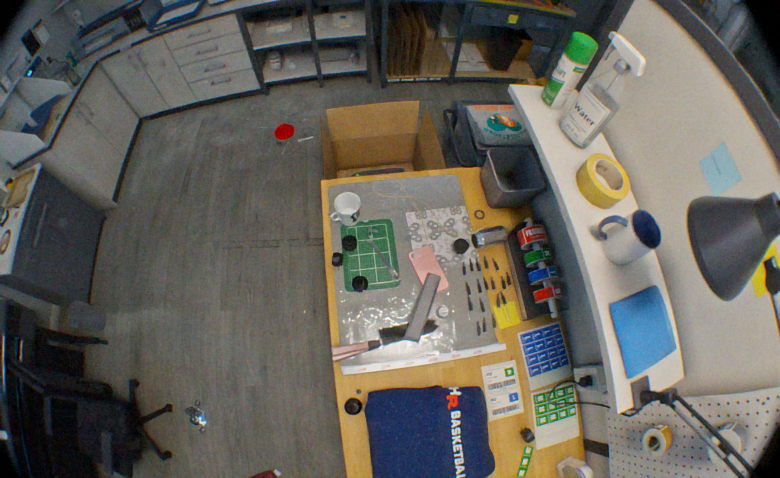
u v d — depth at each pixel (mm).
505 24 1940
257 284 1849
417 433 728
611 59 553
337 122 1436
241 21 1755
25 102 1177
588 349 797
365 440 778
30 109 1254
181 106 2374
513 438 779
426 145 1453
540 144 618
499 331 904
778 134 185
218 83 2169
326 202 1057
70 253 1536
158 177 2145
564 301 924
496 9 1815
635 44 463
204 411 1535
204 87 2208
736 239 213
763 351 236
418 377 850
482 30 2684
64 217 1488
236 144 2263
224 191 2097
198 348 1679
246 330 1739
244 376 1635
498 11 1831
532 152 984
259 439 1499
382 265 973
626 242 459
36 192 1203
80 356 1403
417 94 2499
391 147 1650
